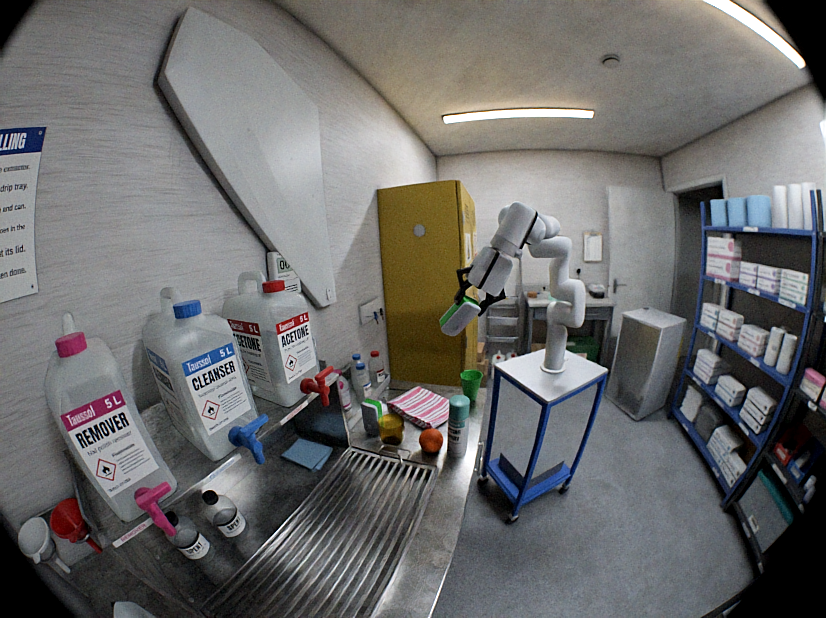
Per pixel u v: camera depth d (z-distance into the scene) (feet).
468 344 4.929
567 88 3.715
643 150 5.760
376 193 4.571
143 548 0.546
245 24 1.486
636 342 5.081
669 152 5.127
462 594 1.976
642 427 4.356
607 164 6.864
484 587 2.030
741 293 2.634
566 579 1.699
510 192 8.459
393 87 4.331
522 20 2.149
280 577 0.856
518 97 4.493
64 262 0.642
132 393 1.038
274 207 2.207
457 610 1.697
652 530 1.700
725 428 1.995
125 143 0.916
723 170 2.743
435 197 4.220
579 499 3.214
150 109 1.012
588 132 5.631
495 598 1.781
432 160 8.721
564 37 2.263
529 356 3.942
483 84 4.138
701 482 1.828
